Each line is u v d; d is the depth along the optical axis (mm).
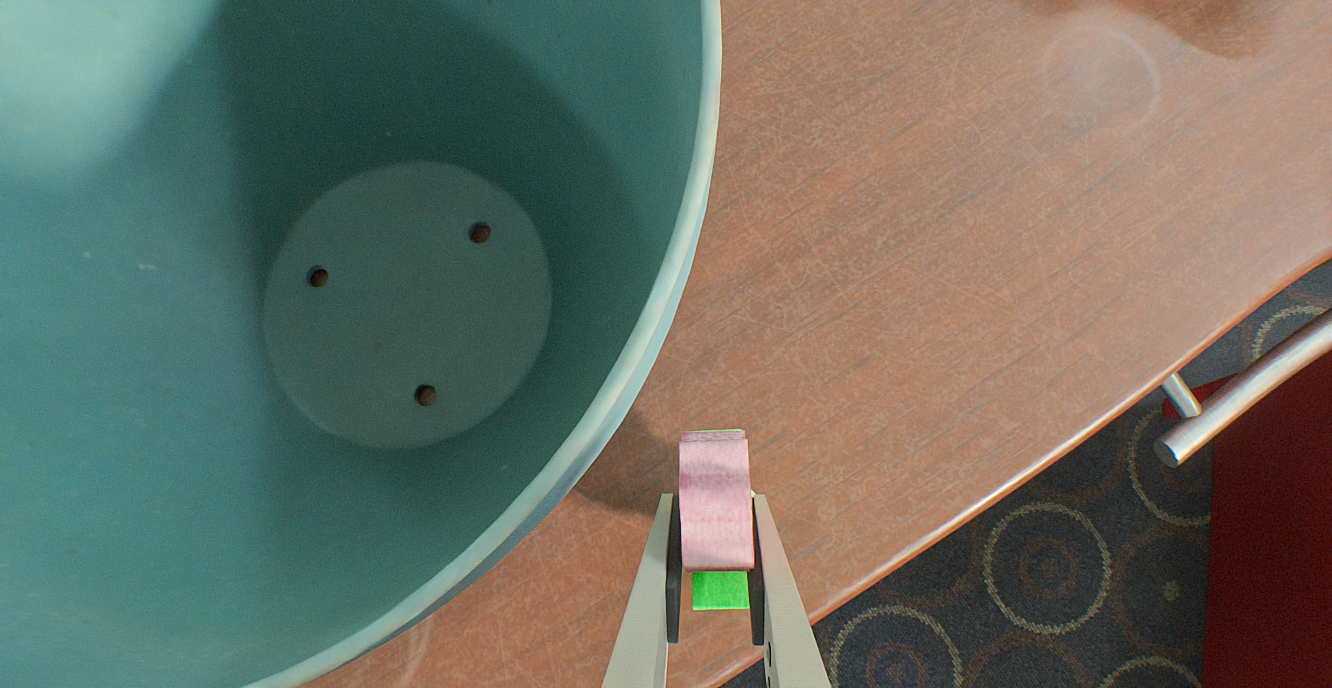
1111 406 204
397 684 210
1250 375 266
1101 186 215
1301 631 655
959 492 204
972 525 954
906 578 951
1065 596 925
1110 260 211
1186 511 926
